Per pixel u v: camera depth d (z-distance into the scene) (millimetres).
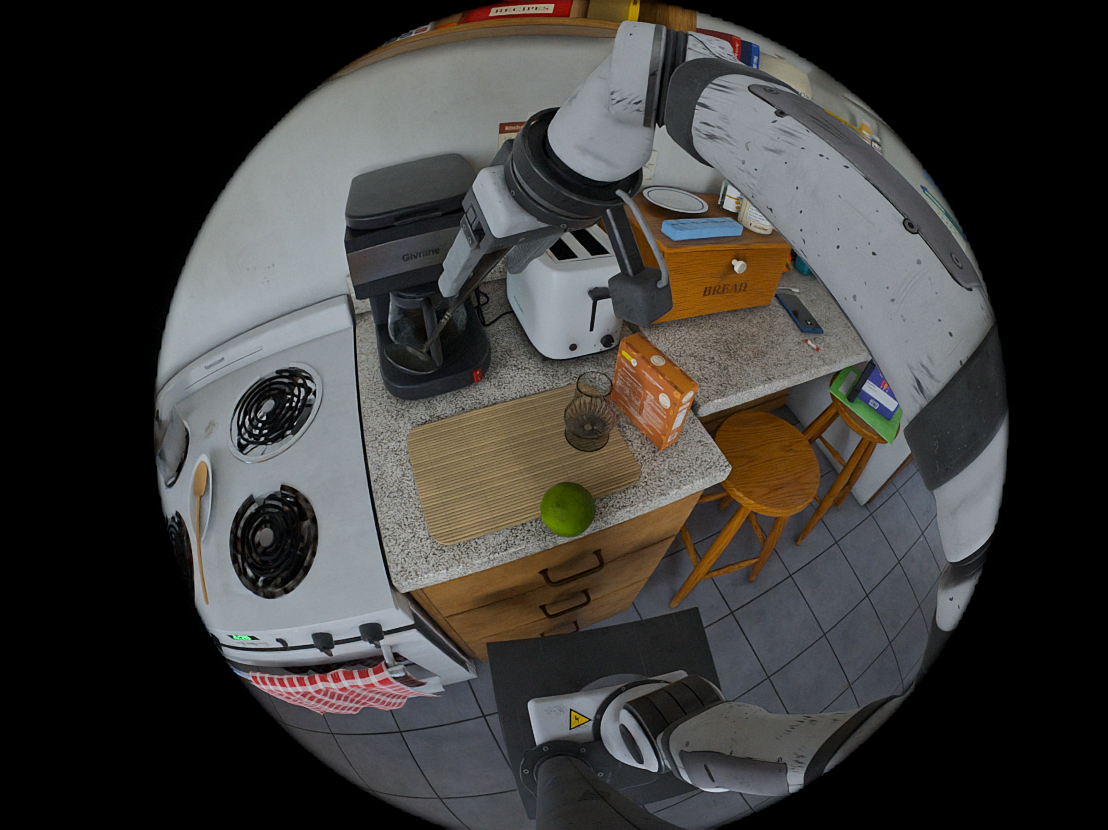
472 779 929
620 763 336
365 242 466
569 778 186
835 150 65
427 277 550
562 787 160
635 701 297
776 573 1503
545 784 193
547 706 384
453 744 1015
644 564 925
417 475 611
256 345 716
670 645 605
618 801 117
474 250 249
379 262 497
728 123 86
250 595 439
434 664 783
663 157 871
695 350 850
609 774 326
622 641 607
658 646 604
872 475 1625
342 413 674
